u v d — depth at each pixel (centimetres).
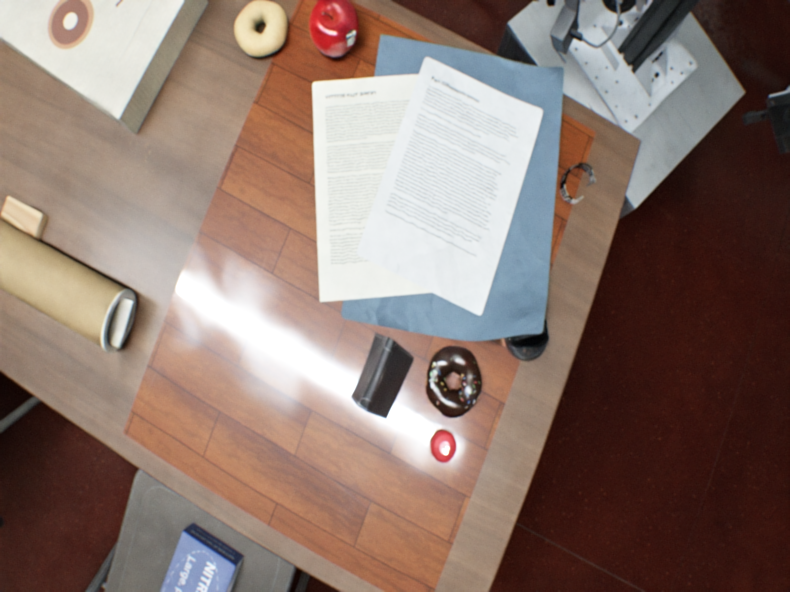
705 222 161.3
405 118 86.2
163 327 83.2
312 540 80.5
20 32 80.7
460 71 87.1
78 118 86.5
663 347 157.7
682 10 92.1
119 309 78.8
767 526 152.8
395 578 80.1
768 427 155.6
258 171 85.5
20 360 82.7
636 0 70.2
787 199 162.2
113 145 86.0
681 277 159.6
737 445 155.1
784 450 154.9
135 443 81.8
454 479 81.5
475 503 81.4
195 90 86.9
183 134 86.2
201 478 81.2
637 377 156.8
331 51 82.4
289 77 86.9
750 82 165.8
